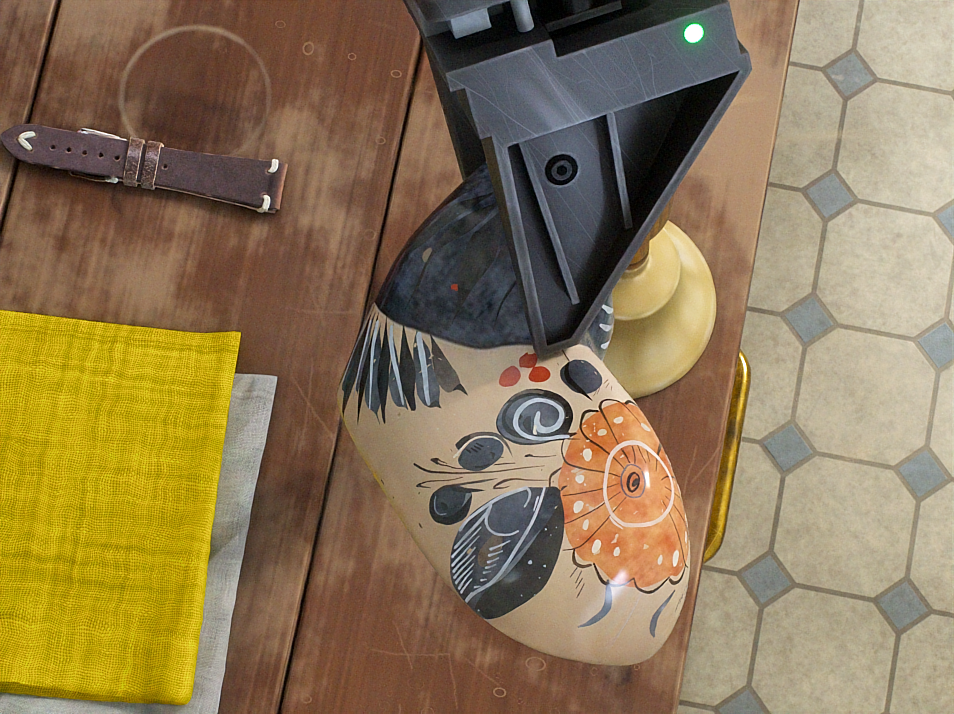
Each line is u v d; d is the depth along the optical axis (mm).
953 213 1939
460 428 652
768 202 1939
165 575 981
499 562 627
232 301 1026
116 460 994
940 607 1859
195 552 980
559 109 603
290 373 1018
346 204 1037
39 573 982
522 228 624
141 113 1046
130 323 1022
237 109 1047
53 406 999
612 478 628
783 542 1870
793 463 1885
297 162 1042
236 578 981
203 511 984
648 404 1017
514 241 627
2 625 976
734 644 1849
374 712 983
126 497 990
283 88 1050
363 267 1030
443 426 656
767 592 1860
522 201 637
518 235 626
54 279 1027
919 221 1937
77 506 989
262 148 1043
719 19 601
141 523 988
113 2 1059
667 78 605
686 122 628
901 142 1953
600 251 648
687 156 622
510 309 667
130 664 972
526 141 630
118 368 1007
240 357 1019
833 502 1878
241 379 1009
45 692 971
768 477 1882
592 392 647
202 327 1022
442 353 670
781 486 1881
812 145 1951
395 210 1037
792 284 1922
